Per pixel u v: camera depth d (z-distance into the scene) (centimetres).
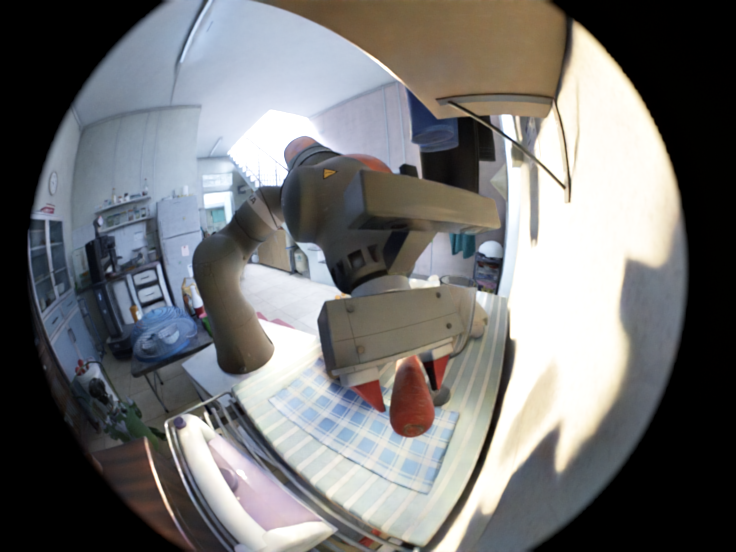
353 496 14.2
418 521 9.5
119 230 142.6
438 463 17.5
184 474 15.7
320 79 216.3
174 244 180.4
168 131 165.3
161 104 129.9
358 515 11.4
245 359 56.0
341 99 289.2
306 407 29.2
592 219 8.0
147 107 113.2
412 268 21.6
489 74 10.4
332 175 20.9
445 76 13.0
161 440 51.5
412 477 16.2
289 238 362.9
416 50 9.7
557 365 10.8
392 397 15.7
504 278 151.2
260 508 8.7
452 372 34.9
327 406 29.6
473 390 29.3
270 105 270.8
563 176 12.9
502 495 6.0
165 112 146.0
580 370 6.7
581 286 9.7
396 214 10.1
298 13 5.0
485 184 209.4
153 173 169.4
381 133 275.8
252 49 114.4
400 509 11.8
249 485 11.4
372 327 16.5
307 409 28.7
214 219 678.3
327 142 346.5
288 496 12.5
